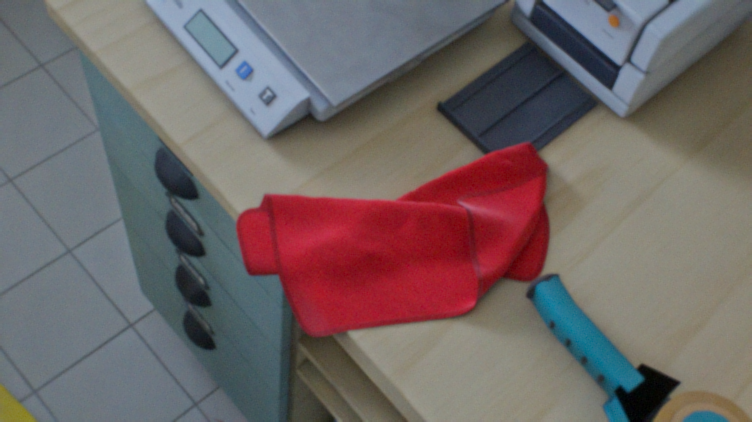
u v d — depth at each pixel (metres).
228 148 1.121
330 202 1.090
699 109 1.212
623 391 0.982
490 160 1.128
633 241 1.116
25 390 1.869
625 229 1.122
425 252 1.077
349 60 1.133
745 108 1.219
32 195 2.061
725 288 1.099
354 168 1.125
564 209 1.127
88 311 1.953
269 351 1.399
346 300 1.045
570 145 1.169
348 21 1.160
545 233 1.107
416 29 1.164
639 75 1.122
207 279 1.441
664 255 1.111
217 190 1.098
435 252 1.077
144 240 1.613
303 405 1.593
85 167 2.103
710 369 1.051
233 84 1.134
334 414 1.399
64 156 2.111
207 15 1.156
